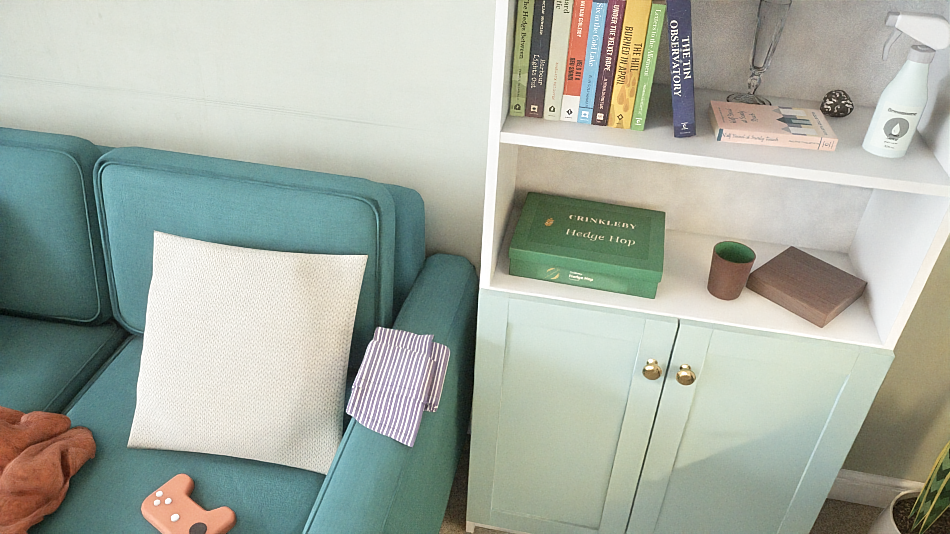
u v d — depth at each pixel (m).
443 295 1.503
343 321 1.320
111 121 1.686
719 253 1.350
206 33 1.519
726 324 1.294
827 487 1.436
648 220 1.434
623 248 1.353
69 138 1.500
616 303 1.323
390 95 1.516
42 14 1.568
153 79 1.603
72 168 1.477
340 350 1.320
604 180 1.497
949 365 1.616
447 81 1.476
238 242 1.413
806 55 1.290
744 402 1.369
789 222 1.470
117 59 1.593
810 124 1.195
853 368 1.271
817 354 1.270
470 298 1.565
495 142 1.186
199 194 1.403
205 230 1.423
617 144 1.158
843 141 1.197
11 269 1.552
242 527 1.253
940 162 1.147
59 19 1.566
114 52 1.585
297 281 1.311
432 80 1.480
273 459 1.323
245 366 1.291
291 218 1.377
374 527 1.072
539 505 1.644
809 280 1.350
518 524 1.683
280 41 1.497
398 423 1.215
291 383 1.291
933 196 1.154
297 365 1.292
